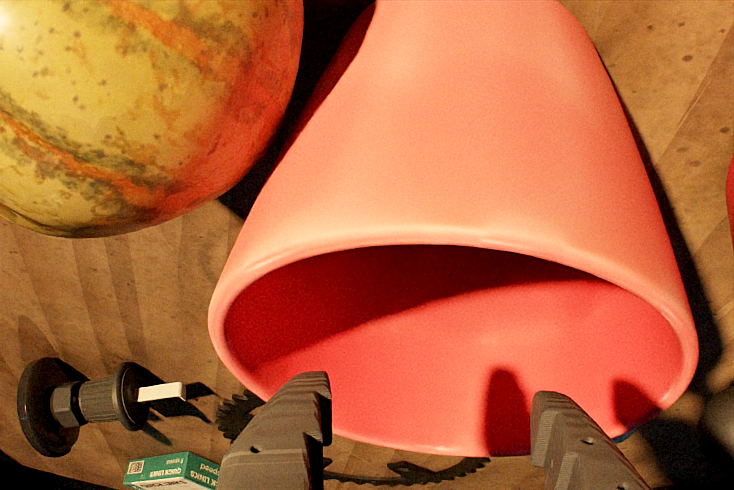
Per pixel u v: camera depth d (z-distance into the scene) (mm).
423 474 515
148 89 122
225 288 142
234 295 143
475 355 212
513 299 216
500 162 128
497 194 123
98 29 116
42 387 403
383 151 134
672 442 433
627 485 90
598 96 159
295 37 150
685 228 261
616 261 121
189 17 123
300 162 146
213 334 158
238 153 149
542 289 212
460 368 211
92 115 119
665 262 134
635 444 440
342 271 211
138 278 336
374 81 153
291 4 146
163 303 353
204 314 357
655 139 227
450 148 131
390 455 495
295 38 150
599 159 139
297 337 193
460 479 525
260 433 99
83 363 430
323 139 147
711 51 195
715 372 352
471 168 127
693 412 394
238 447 96
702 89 207
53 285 352
